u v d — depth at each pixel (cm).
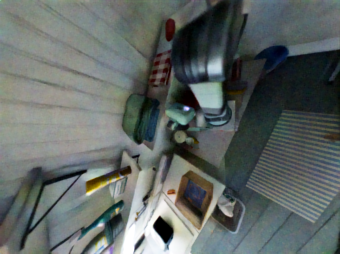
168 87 44.0
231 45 9.5
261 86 108.9
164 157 92.3
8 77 21.2
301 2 58.4
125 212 53.7
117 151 55.1
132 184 48.0
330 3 55.0
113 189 49.5
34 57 23.1
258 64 56.5
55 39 24.6
